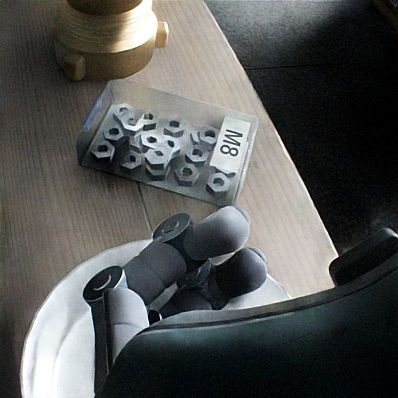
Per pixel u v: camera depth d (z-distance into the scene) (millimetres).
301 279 261
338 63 1834
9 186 266
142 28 311
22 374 173
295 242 273
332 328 70
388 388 59
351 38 1961
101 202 270
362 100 1728
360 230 1393
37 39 341
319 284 260
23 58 328
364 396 61
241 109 326
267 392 71
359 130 1631
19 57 328
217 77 341
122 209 269
